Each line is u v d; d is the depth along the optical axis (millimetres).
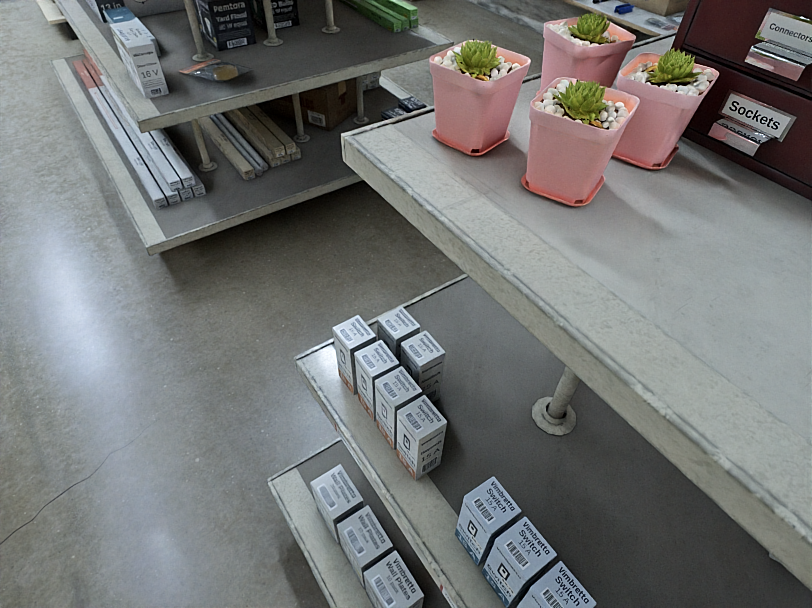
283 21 1708
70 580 1024
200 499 1139
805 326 389
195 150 1842
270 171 1761
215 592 1015
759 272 430
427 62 2777
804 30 449
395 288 1601
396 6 1738
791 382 354
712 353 370
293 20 1725
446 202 486
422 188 500
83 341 1433
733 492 309
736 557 607
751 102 506
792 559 293
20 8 3199
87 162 2043
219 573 1038
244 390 1335
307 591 1020
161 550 1065
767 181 524
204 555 1061
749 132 511
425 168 525
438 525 624
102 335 1449
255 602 1004
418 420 596
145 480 1166
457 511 637
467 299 885
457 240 453
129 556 1056
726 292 412
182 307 1527
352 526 841
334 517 850
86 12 1784
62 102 2378
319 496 873
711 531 627
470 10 3356
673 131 495
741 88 510
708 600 575
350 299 1565
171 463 1195
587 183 462
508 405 742
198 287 1585
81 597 1004
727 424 329
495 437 707
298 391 1337
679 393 345
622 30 576
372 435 704
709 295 410
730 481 308
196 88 1407
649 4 2589
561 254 438
